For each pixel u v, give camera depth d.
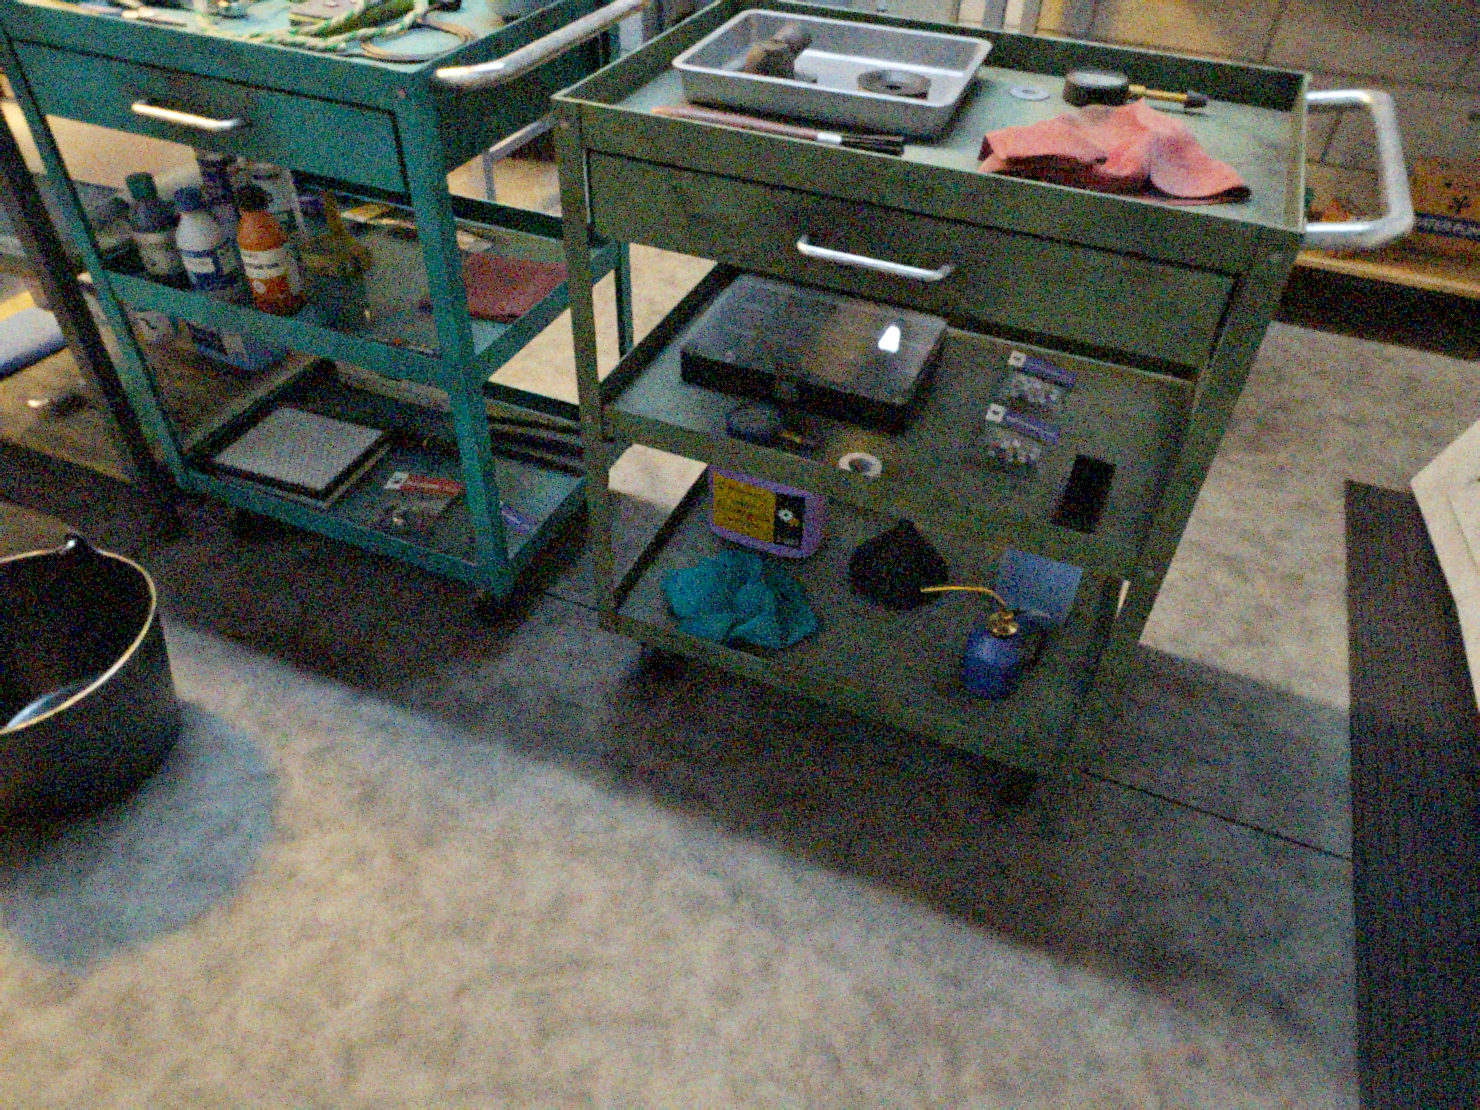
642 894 1.318
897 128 1.049
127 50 1.177
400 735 1.495
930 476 1.203
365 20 1.273
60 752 1.277
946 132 1.070
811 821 1.404
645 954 1.258
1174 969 1.261
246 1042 1.169
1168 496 1.000
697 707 1.547
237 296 1.462
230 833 1.368
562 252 1.605
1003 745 1.309
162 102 1.201
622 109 0.981
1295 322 2.473
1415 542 1.866
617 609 1.515
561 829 1.385
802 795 1.435
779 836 1.386
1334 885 1.352
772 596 1.468
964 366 1.385
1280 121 1.120
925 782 1.457
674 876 1.338
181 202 1.367
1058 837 1.396
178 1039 1.170
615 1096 1.136
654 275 2.569
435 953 1.253
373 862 1.342
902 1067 1.167
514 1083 1.144
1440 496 1.880
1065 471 1.216
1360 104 1.071
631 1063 1.163
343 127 1.120
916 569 1.524
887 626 1.503
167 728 1.439
